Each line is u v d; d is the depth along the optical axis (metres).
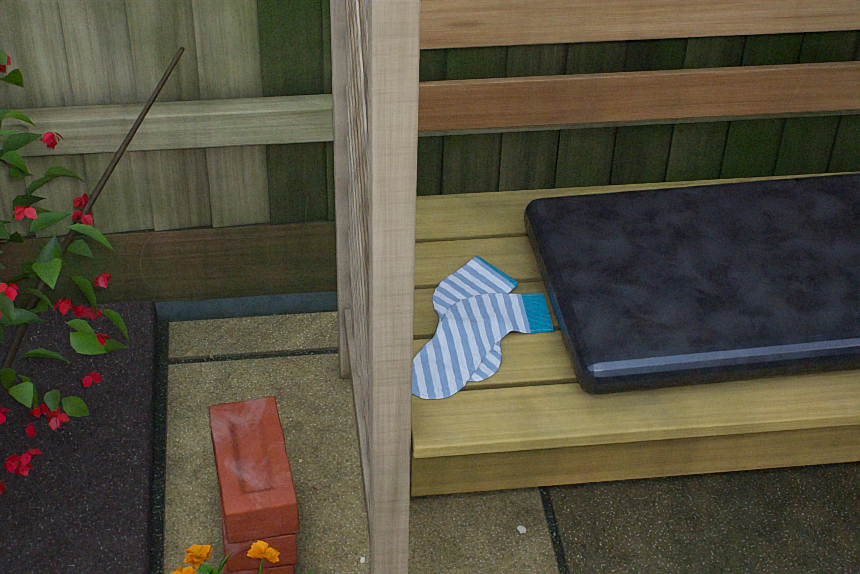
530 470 1.738
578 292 1.805
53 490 2.151
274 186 2.430
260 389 2.397
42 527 2.096
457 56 2.309
